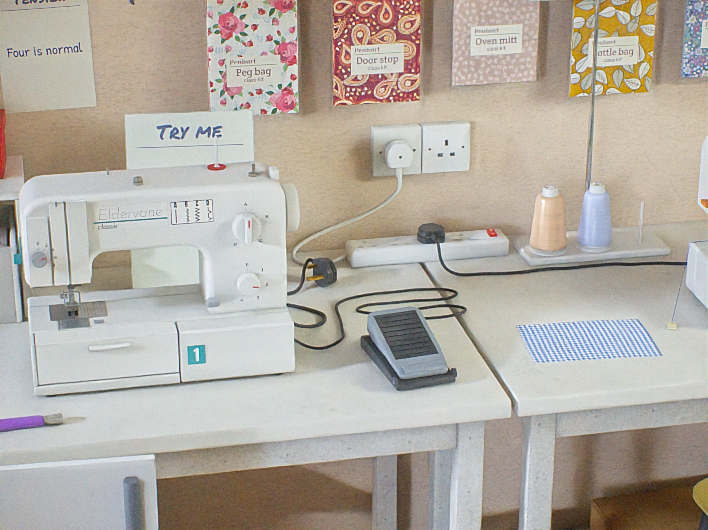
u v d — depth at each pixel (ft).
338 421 7.638
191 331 7.845
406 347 8.020
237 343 7.912
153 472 6.593
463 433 7.917
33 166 9.076
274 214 7.890
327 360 8.209
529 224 9.840
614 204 9.910
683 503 10.265
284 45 8.948
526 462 8.100
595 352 8.287
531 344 8.378
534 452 8.041
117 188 7.752
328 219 9.558
